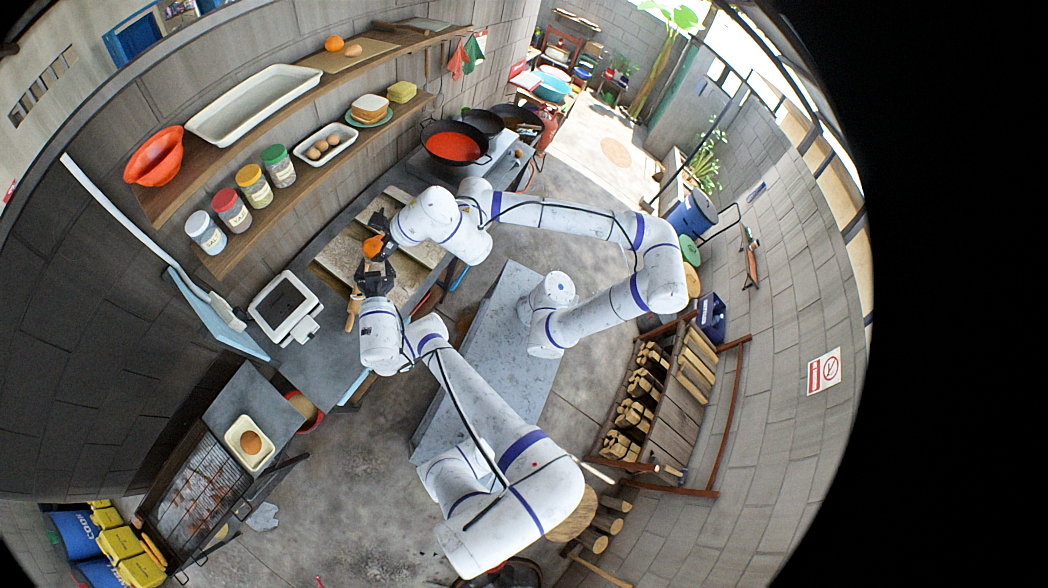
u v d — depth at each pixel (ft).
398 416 5.697
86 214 1.279
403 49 2.186
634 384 5.145
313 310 3.680
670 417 3.619
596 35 9.001
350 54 2.031
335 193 4.234
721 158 5.823
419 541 4.570
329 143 2.911
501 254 7.203
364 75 3.019
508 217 2.401
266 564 4.117
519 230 7.511
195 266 2.726
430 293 5.928
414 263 4.115
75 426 1.619
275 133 2.618
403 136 4.712
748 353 2.910
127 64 0.958
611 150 9.362
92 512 3.191
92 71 2.838
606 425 5.136
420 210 2.111
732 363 3.336
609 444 4.703
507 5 3.988
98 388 1.939
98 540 2.395
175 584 3.233
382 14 2.424
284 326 3.378
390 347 2.287
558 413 5.619
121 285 1.907
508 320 4.418
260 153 2.627
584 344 6.239
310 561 4.270
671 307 1.699
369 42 2.275
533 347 3.483
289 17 1.713
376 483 5.120
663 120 7.911
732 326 3.780
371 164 4.505
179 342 3.002
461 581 3.995
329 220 4.519
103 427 2.099
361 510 4.866
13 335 0.761
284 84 1.906
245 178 2.279
